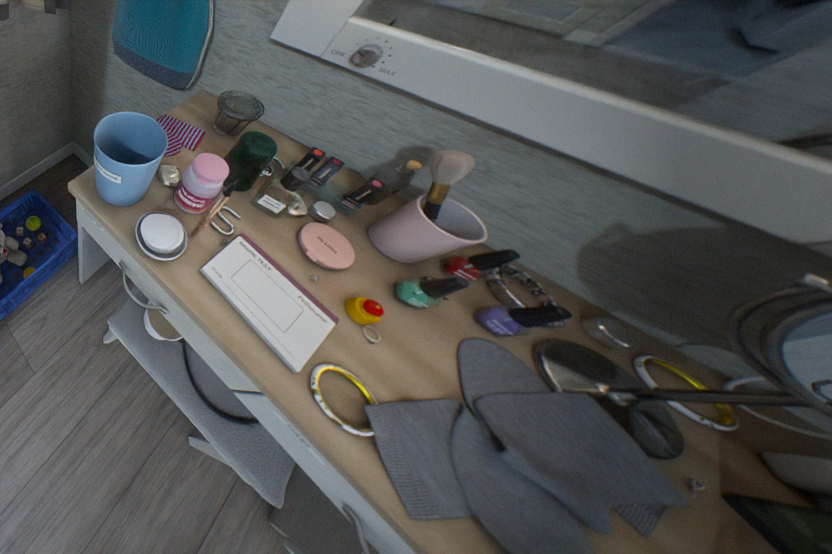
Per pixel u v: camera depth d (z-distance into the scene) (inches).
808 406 9.30
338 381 13.54
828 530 9.57
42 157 55.76
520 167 15.23
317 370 13.58
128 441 33.25
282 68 21.73
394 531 11.47
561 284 16.24
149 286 18.98
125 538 28.80
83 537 28.87
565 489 10.72
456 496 11.15
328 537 23.69
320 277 16.56
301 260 17.20
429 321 15.08
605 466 11.57
